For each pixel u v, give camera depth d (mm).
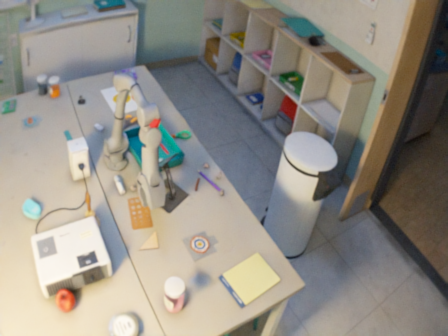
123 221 1512
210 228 1567
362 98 2665
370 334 2110
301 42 2846
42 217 1436
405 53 2040
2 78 2873
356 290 2359
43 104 2030
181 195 1671
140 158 1811
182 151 1823
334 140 2748
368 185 2733
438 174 3583
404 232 2840
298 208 2234
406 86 2259
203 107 3692
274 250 1533
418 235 2837
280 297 1368
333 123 2847
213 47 4077
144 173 1365
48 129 1866
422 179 3451
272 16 3224
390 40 2433
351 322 2168
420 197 3225
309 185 2129
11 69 3060
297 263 2470
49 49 2913
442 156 3887
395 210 3026
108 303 1227
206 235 1536
